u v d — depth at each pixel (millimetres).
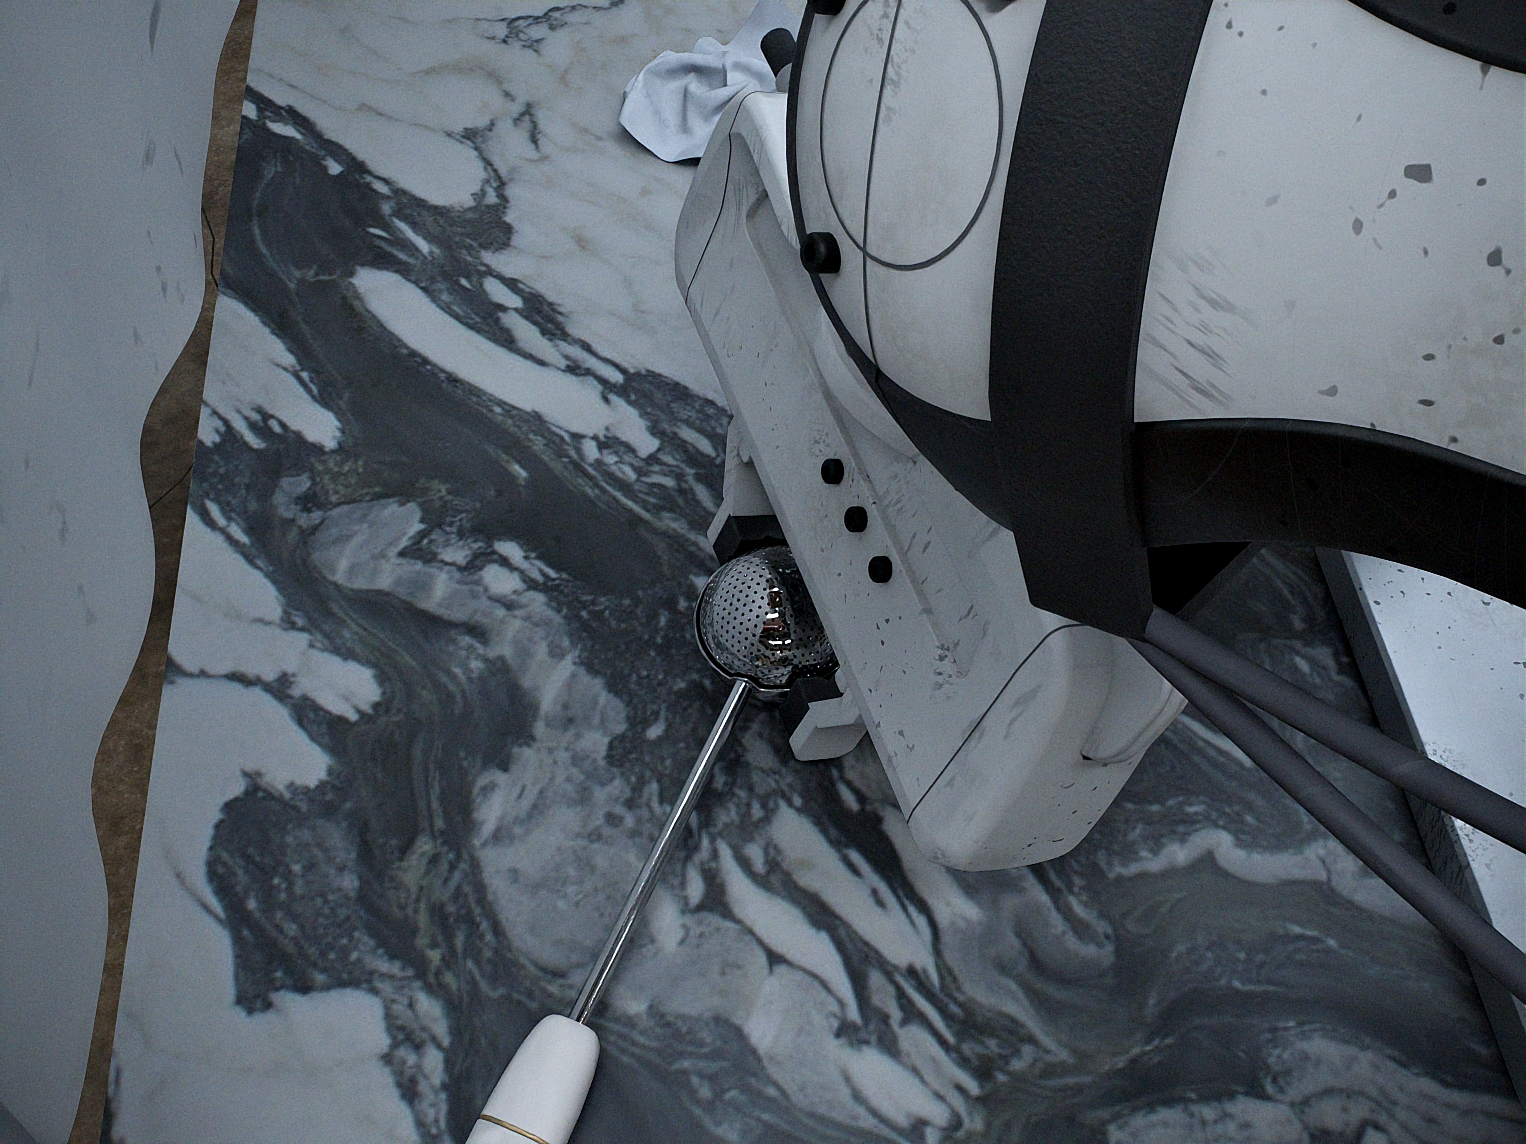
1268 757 209
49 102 459
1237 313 171
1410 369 161
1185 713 473
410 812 454
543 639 488
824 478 409
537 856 446
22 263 415
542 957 429
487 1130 389
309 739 467
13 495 406
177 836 449
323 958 429
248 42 1945
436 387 547
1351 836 205
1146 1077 411
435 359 555
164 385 1621
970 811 368
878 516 395
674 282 577
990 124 184
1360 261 161
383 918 435
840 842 449
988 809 364
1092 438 187
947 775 374
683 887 441
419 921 435
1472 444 159
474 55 652
